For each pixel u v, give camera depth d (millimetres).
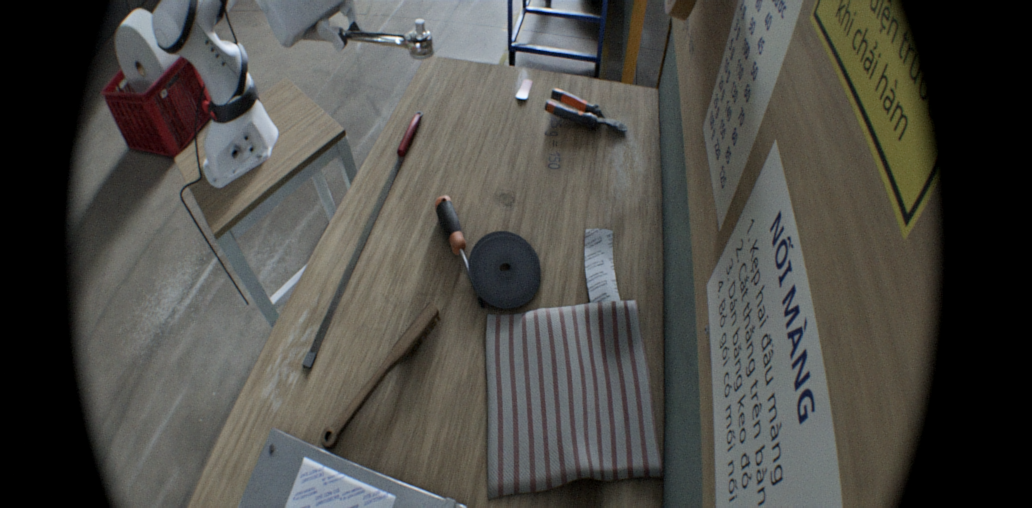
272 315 1129
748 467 253
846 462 158
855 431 156
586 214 741
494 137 869
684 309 522
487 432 534
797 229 235
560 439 507
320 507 472
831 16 210
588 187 779
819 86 222
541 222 733
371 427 540
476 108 928
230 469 506
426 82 994
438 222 739
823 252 203
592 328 604
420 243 713
